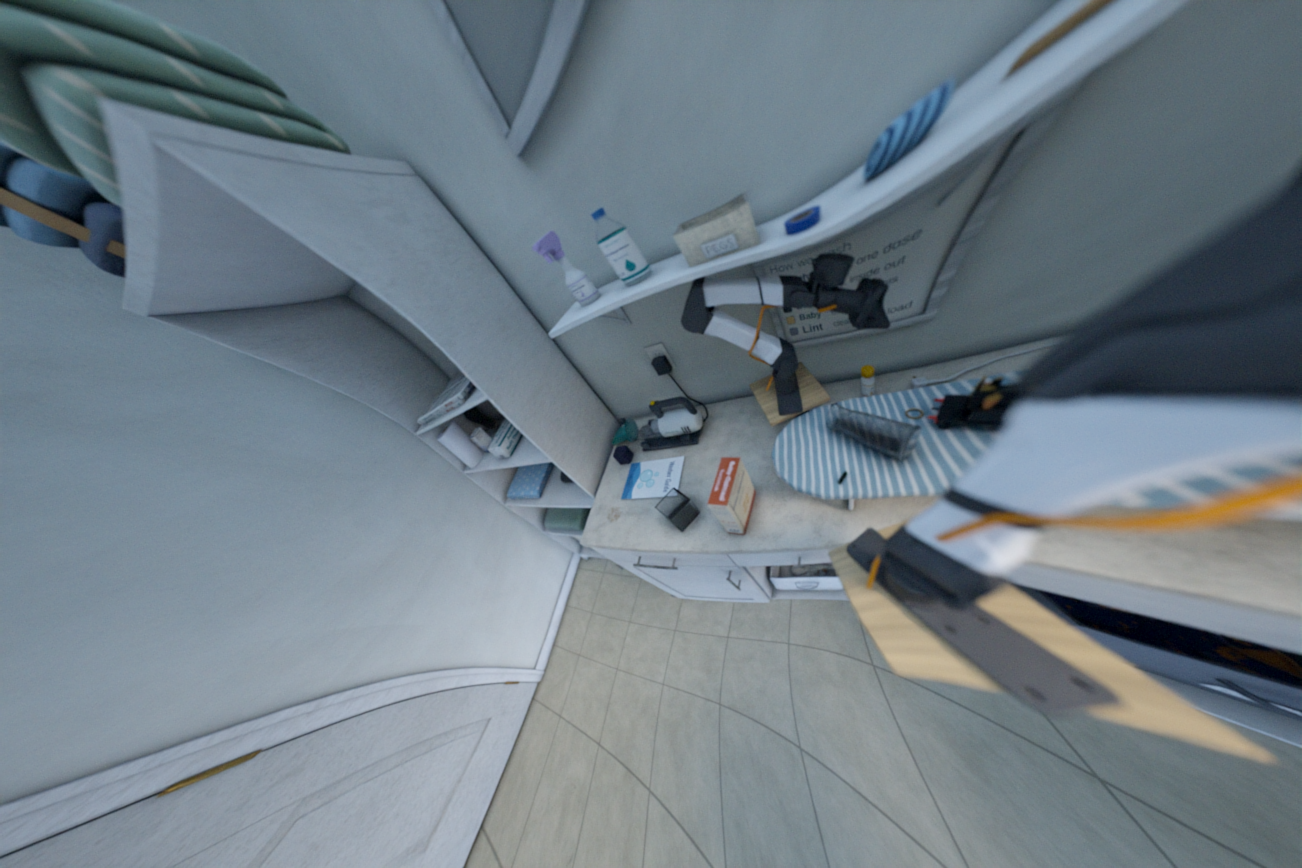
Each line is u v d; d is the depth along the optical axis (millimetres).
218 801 969
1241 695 828
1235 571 465
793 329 835
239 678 954
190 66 593
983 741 935
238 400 967
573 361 1165
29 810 855
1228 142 553
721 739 1113
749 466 906
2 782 849
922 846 905
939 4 469
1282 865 849
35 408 861
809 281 598
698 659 1339
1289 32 507
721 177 580
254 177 545
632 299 669
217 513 928
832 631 1152
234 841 994
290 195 562
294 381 1028
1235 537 481
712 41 492
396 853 1210
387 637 1121
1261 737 903
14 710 844
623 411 1336
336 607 1038
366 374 1088
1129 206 584
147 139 516
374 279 601
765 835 991
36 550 845
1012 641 373
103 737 884
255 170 549
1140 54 501
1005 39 484
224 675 942
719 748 1104
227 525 934
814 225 475
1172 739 908
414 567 1194
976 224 572
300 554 994
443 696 1252
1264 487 242
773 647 1221
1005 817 894
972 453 515
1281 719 853
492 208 729
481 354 809
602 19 509
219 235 675
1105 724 923
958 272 635
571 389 1148
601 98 548
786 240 491
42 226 781
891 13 471
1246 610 476
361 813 1133
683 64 507
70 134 577
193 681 923
